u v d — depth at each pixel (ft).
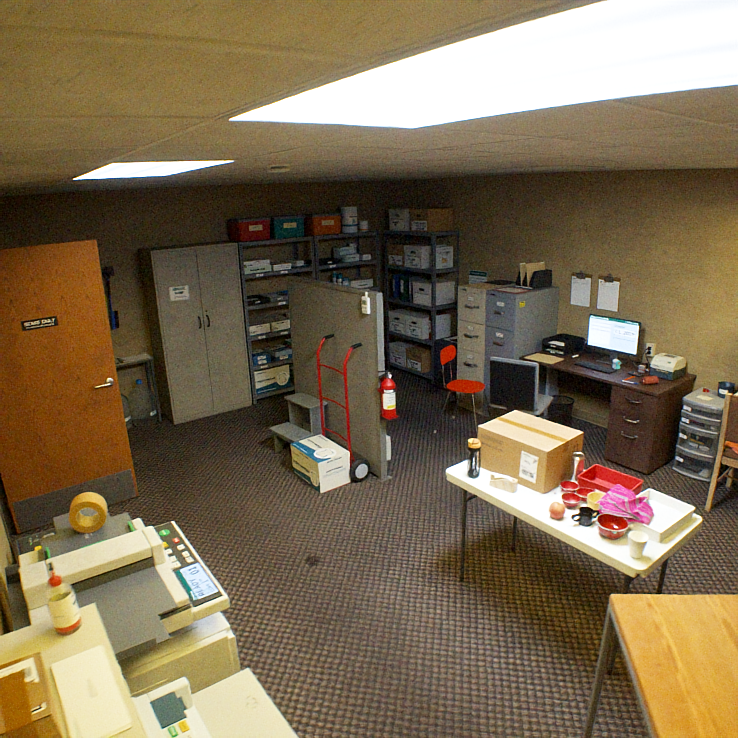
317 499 14.141
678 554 11.212
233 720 4.795
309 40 2.162
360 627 9.755
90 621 3.959
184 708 4.483
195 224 19.571
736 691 4.365
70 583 5.501
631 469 14.921
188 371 19.020
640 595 5.684
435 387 22.042
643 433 14.298
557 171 16.841
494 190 19.555
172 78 2.693
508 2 1.751
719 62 2.429
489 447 10.103
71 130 4.149
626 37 2.093
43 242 16.801
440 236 22.257
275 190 21.082
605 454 15.388
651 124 4.994
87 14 1.661
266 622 9.928
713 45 2.142
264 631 9.705
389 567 11.399
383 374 13.809
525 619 9.746
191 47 2.165
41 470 12.717
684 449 14.253
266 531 12.802
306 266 21.012
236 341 19.845
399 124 4.871
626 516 8.121
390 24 1.986
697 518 8.345
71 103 3.100
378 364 13.979
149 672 5.456
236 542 12.396
